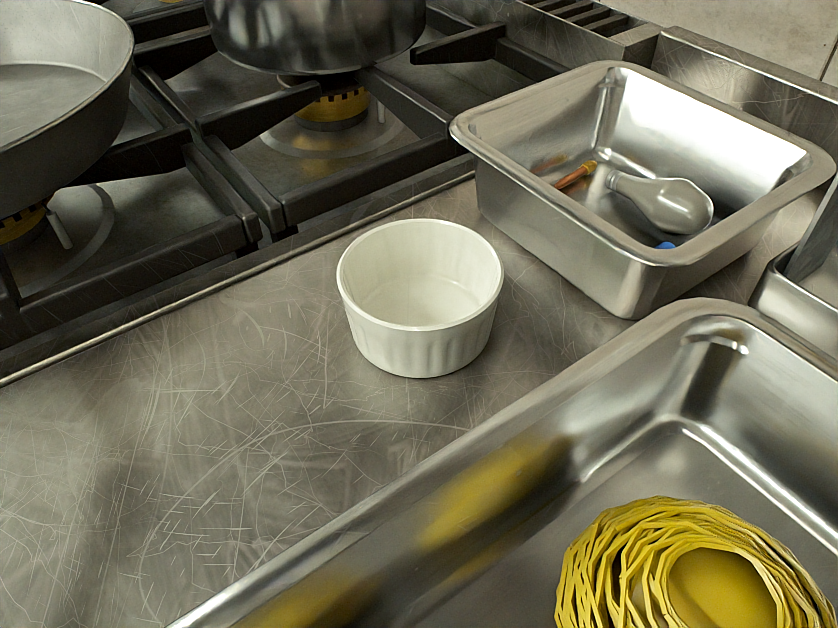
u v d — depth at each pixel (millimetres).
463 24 592
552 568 253
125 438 302
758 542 219
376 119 591
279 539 265
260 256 395
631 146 442
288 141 569
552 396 234
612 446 283
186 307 364
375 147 565
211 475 287
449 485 214
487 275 336
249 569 257
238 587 188
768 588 201
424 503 210
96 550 263
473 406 311
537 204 351
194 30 765
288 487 282
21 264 456
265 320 355
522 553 257
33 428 307
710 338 268
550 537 262
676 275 323
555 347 336
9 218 431
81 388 324
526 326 348
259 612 185
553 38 525
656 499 244
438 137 446
